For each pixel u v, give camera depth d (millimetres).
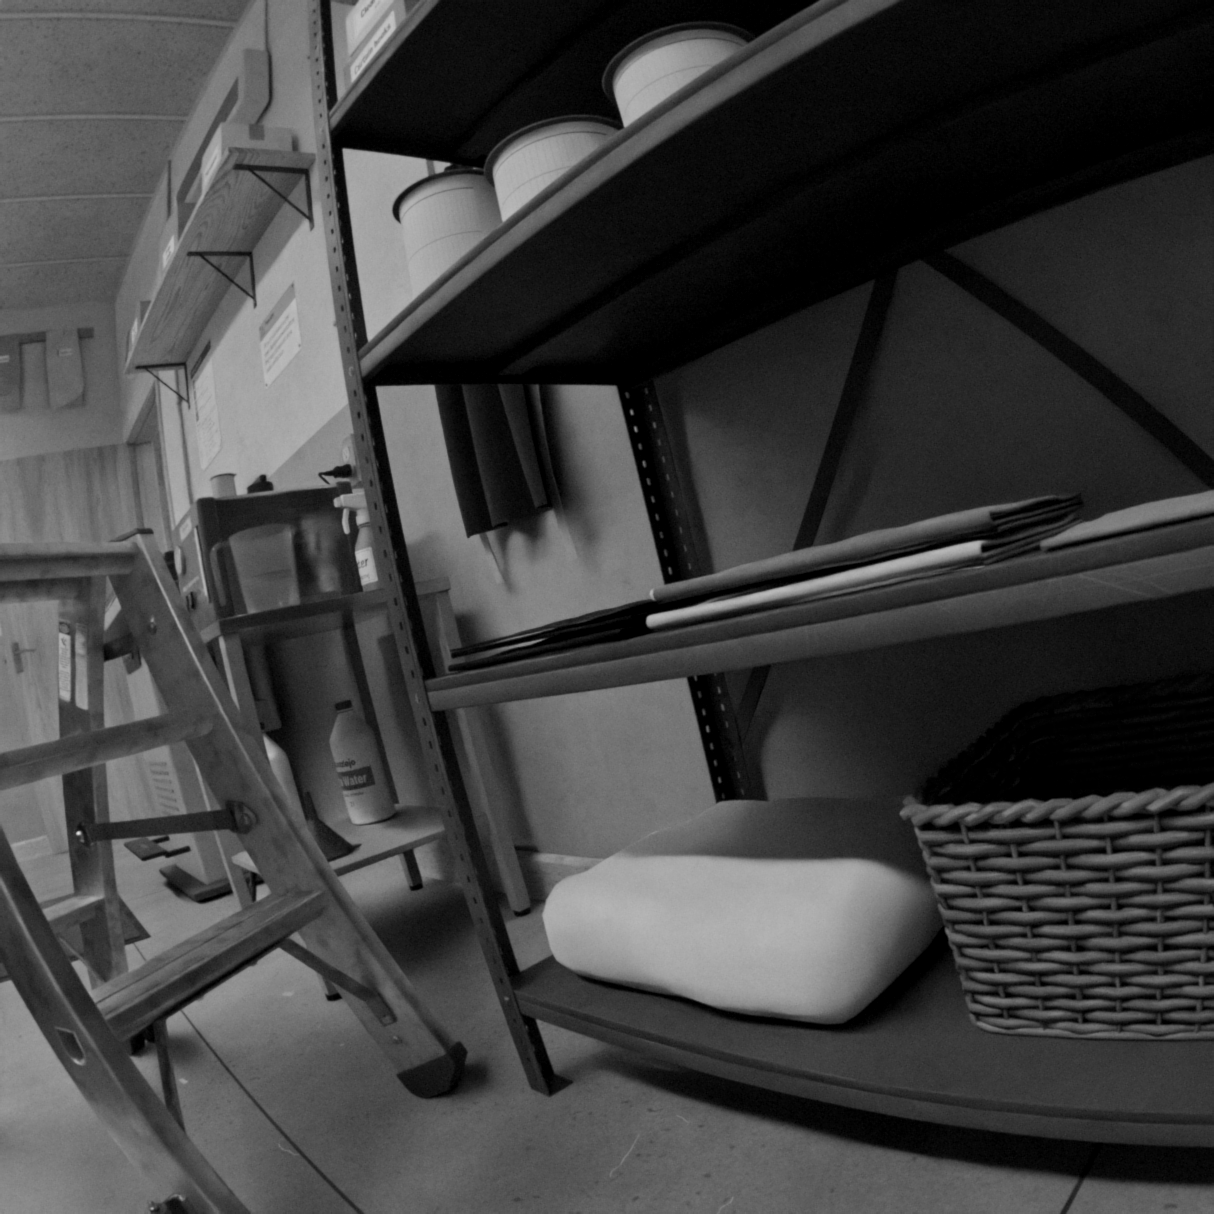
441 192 771
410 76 801
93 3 1726
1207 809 386
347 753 1610
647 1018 706
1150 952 425
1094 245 713
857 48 454
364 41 787
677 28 510
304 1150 746
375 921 1626
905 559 476
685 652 571
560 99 939
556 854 1541
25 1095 838
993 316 814
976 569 430
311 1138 774
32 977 500
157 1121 490
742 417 1078
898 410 920
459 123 936
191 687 897
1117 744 679
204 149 2199
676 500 1154
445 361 935
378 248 1648
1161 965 421
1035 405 803
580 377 1096
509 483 1369
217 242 2051
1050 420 794
